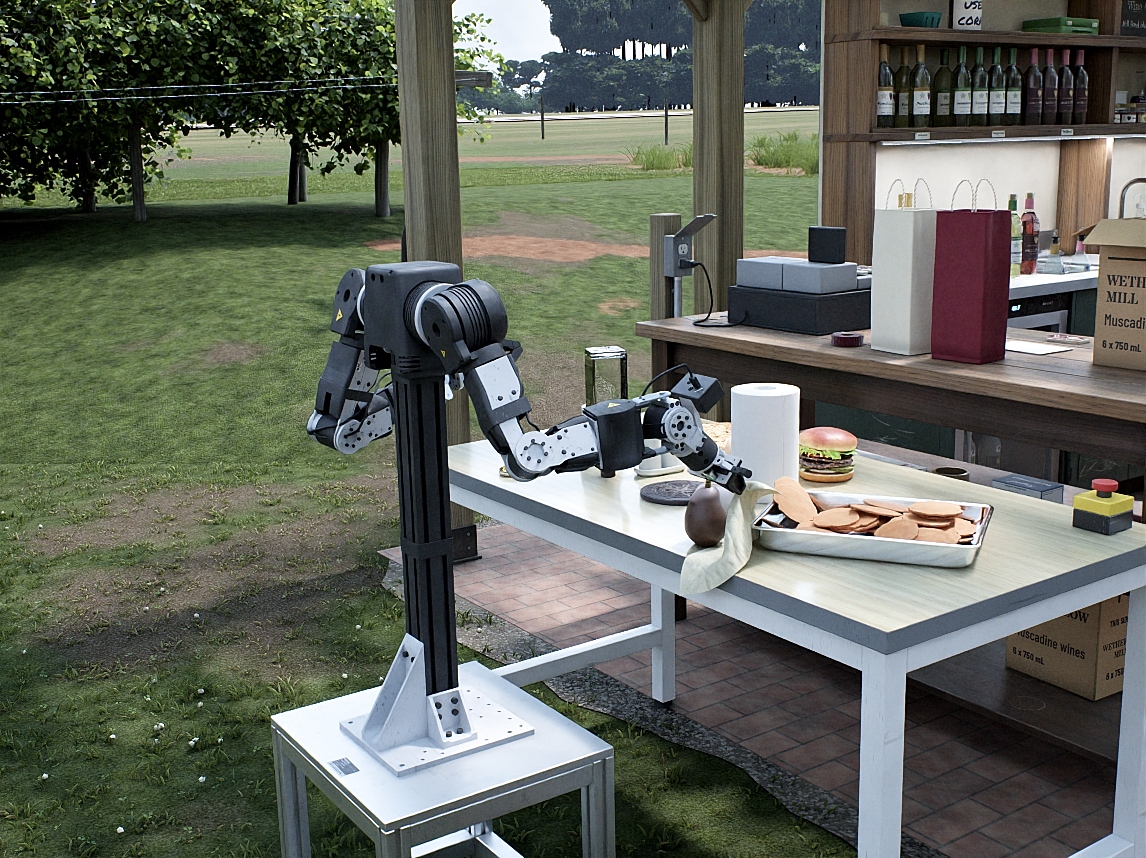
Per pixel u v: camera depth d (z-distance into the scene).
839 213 4.634
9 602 4.234
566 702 3.370
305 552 4.681
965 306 2.938
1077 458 4.765
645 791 2.898
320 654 3.732
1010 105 4.899
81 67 8.704
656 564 2.142
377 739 2.062
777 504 2.211
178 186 15.103
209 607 4.140
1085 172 5.350
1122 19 5.372
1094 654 2.951
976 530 2.160
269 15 9.047
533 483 2.543
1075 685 3.008
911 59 4.842
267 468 5.870
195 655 3.748
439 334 1.865
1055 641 3.040
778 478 2.351
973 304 2.921
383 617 4.013
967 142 5.097
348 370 2.092
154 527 5.042
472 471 2.648
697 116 4.929
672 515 2.302
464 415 4.426
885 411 3.095
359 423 2.124
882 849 1.823
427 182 4.202
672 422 1.881
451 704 2.113
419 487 2.022
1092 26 5.112
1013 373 2.821
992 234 2.903
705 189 4.951
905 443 4.534
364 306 2.035
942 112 4.856
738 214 4.982
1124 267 2.801
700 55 4.866
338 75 9.415
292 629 3.932
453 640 2.104
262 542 4.814
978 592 1.877
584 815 2.107
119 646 3.831
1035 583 1.914
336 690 3.481
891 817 1.822
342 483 5.603
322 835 2.747
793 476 2.371
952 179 5.082
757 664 3.569
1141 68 5.668
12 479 5.850
